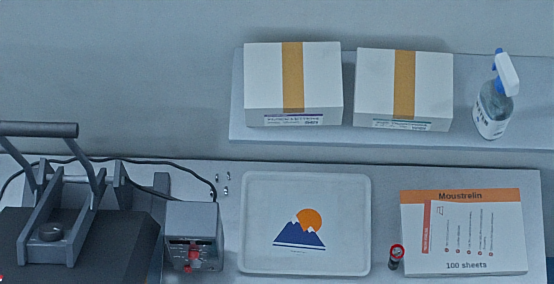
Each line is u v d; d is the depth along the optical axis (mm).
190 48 2331
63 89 2539
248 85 2178
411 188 2847
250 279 2747
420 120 2190
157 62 2397
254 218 2812
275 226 2799
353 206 2825
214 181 2856
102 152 2888
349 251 2775
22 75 2478
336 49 2211
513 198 2799
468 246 2745
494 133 2183
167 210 2473
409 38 2258
